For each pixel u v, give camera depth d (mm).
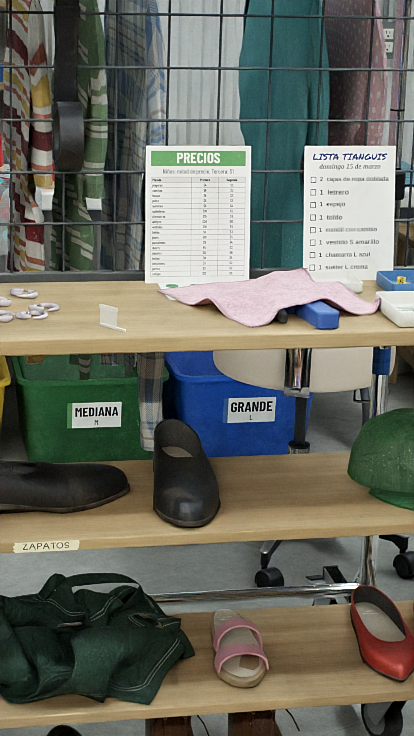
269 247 2713
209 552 3665
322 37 2316
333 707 2981
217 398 4171
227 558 3635
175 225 2333
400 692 2294
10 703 2227
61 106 2197
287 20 2538
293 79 2517
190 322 2136
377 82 2431
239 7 4629
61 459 4152
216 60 4658
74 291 2282
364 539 2927
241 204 2344
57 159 2238
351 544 3735
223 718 2930
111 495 2253
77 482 2222
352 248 2389
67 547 2131
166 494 2196
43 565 3567
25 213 2464
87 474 2238
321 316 2113
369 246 2394
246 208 2347
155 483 2244
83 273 2340
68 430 4125
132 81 2564
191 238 2341
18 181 2650
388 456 2328
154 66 2278
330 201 2371
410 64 4786
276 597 2923
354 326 2141
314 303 2157
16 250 2708
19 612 2320
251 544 3717
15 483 2187
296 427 3647
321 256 2382
